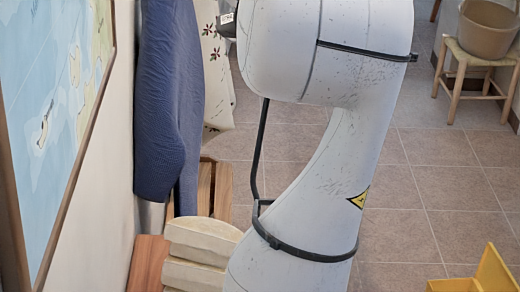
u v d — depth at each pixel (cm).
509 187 328.0
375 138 48.7
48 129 63.3
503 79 386.2
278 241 51.1
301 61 45.4
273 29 44.7
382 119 48.1
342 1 45.5
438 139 359.4
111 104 107.5
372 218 304.4
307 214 51.4
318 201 51.2
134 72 133.4
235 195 313.1
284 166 333.3
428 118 376.2
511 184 330.0
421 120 374.2
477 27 346.1
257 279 52.2
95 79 85.5
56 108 66.1
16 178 53.9
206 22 181.3
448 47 370.3
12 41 51.9
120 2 113.4
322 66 45.8
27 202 57.2
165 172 133.2
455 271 279.4
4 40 50.0
